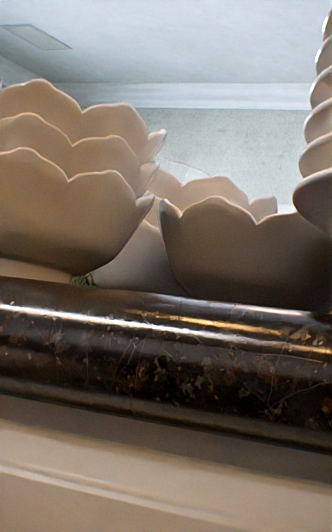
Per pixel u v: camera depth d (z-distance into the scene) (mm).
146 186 594
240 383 443
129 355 470
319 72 514
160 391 464
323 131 486
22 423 523
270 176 6390
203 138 6668
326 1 5115
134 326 474
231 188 673
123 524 473
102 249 572
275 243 563
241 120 6560
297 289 572
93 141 551
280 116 6434
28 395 514
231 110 6609
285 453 465
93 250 569
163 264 668
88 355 481
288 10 5309
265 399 438
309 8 5235
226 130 6599
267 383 437
